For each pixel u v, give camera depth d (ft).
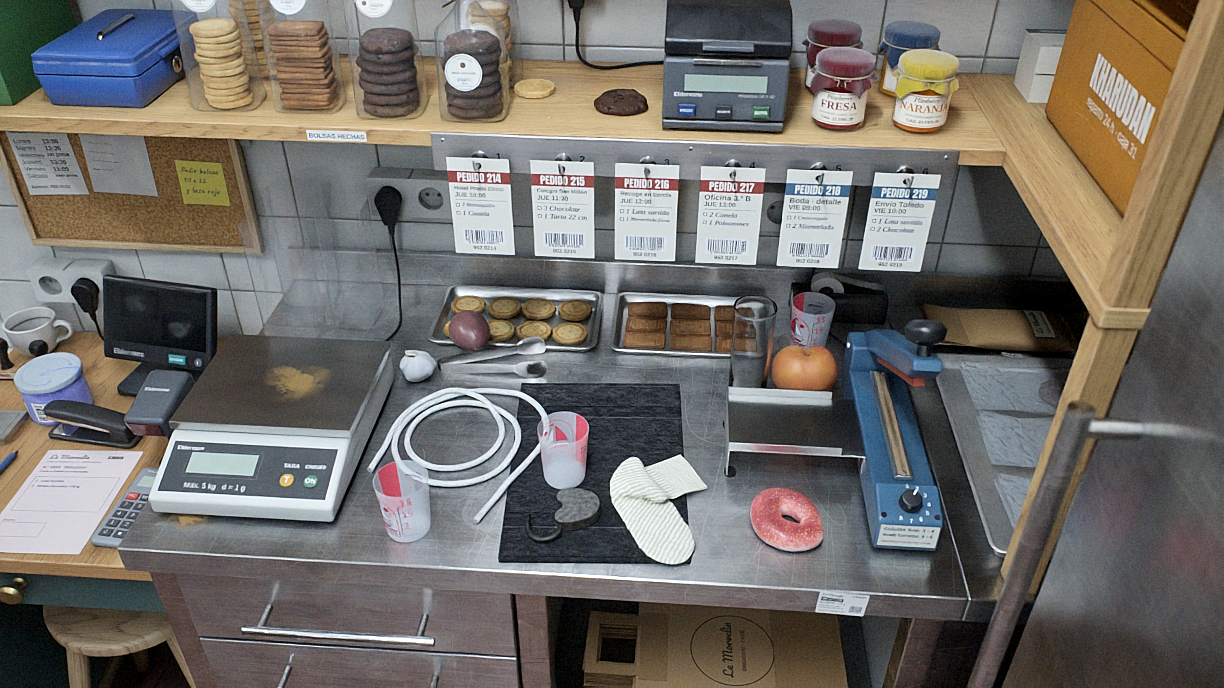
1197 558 2.248
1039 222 3.408
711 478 4.103
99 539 4.358
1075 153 3.733
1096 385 3.030
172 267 5.473
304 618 4.034
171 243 5.319
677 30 3.728
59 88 4.032
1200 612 2.225
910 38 4.032
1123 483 2.627
